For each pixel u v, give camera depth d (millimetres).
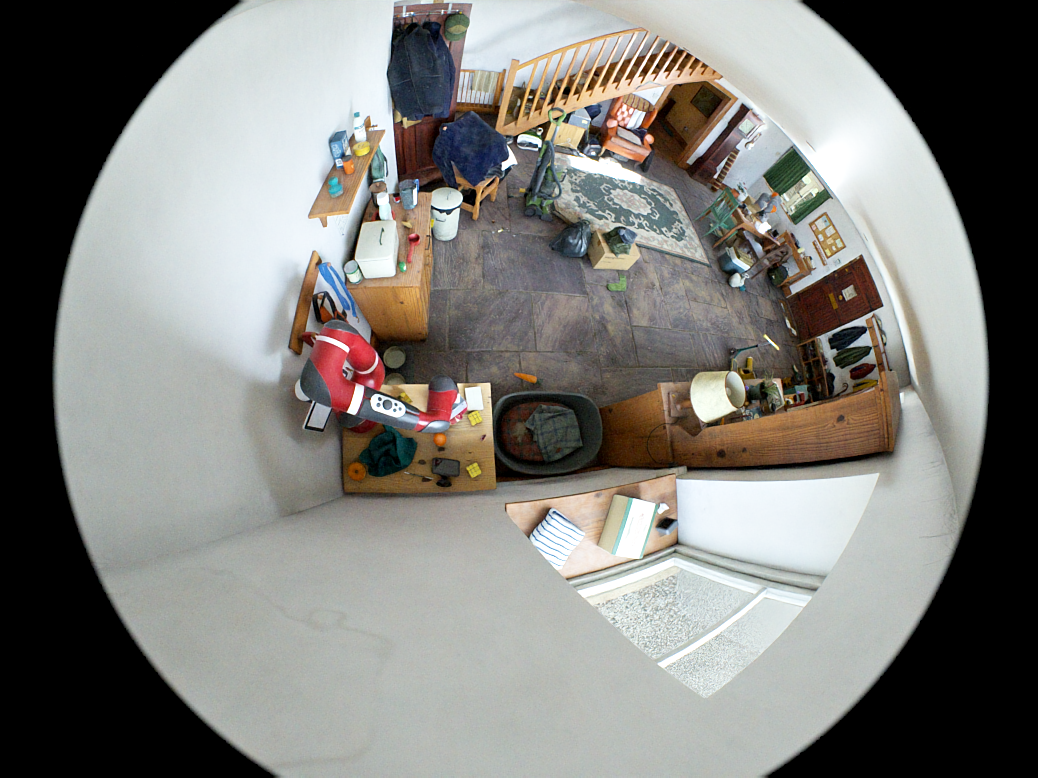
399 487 1262
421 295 1625
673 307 2839
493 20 1581
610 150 3228
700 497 974
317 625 202
